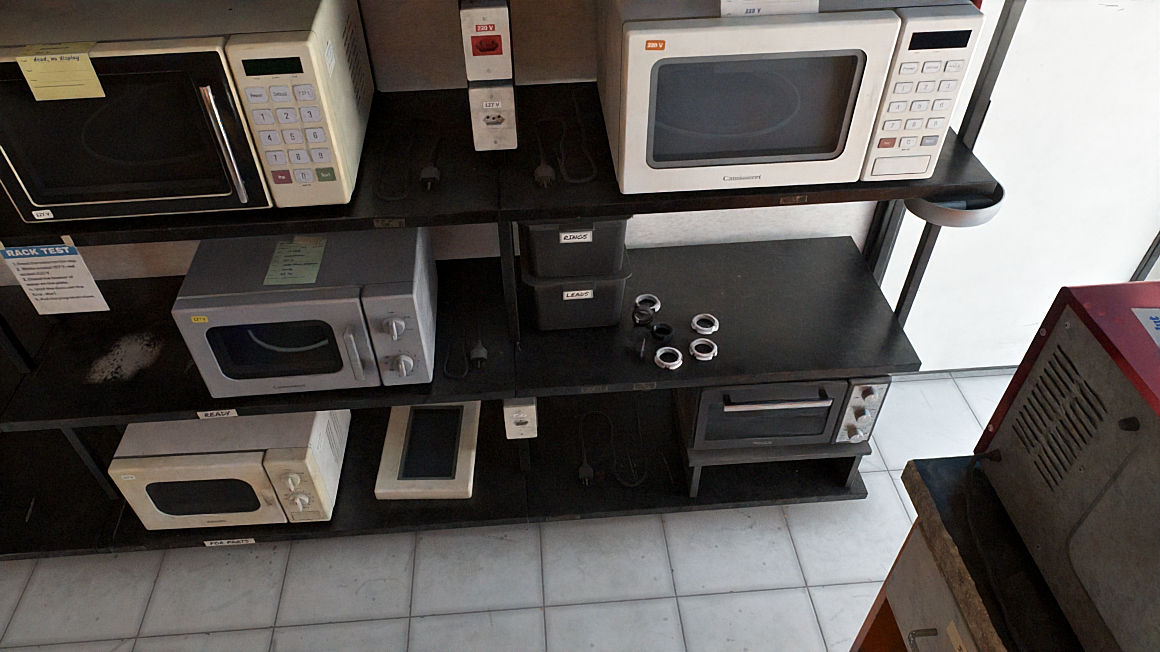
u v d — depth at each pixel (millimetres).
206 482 1849
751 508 2091
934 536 931
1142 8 1662
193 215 1358
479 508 2013
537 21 1629
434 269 1845
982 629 839
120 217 1358
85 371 1729
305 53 1161
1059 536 821
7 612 1918
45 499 2059
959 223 1398
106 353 1769
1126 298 769
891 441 2243
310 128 1241
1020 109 1807
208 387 1615
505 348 1755
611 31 1331
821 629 1847
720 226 2022
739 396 1777
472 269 1960
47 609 1922
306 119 1230
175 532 1979
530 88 1674
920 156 1332
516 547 2020
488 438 2177
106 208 1311
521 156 1476
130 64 1151
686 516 2077
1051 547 835
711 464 1925
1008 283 2178
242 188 1261
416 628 1868
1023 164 1911
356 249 1597
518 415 1871
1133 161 1928
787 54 1197
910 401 2350
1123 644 730
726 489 2040
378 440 2180
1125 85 1784
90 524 2001
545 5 1608
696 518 2072
